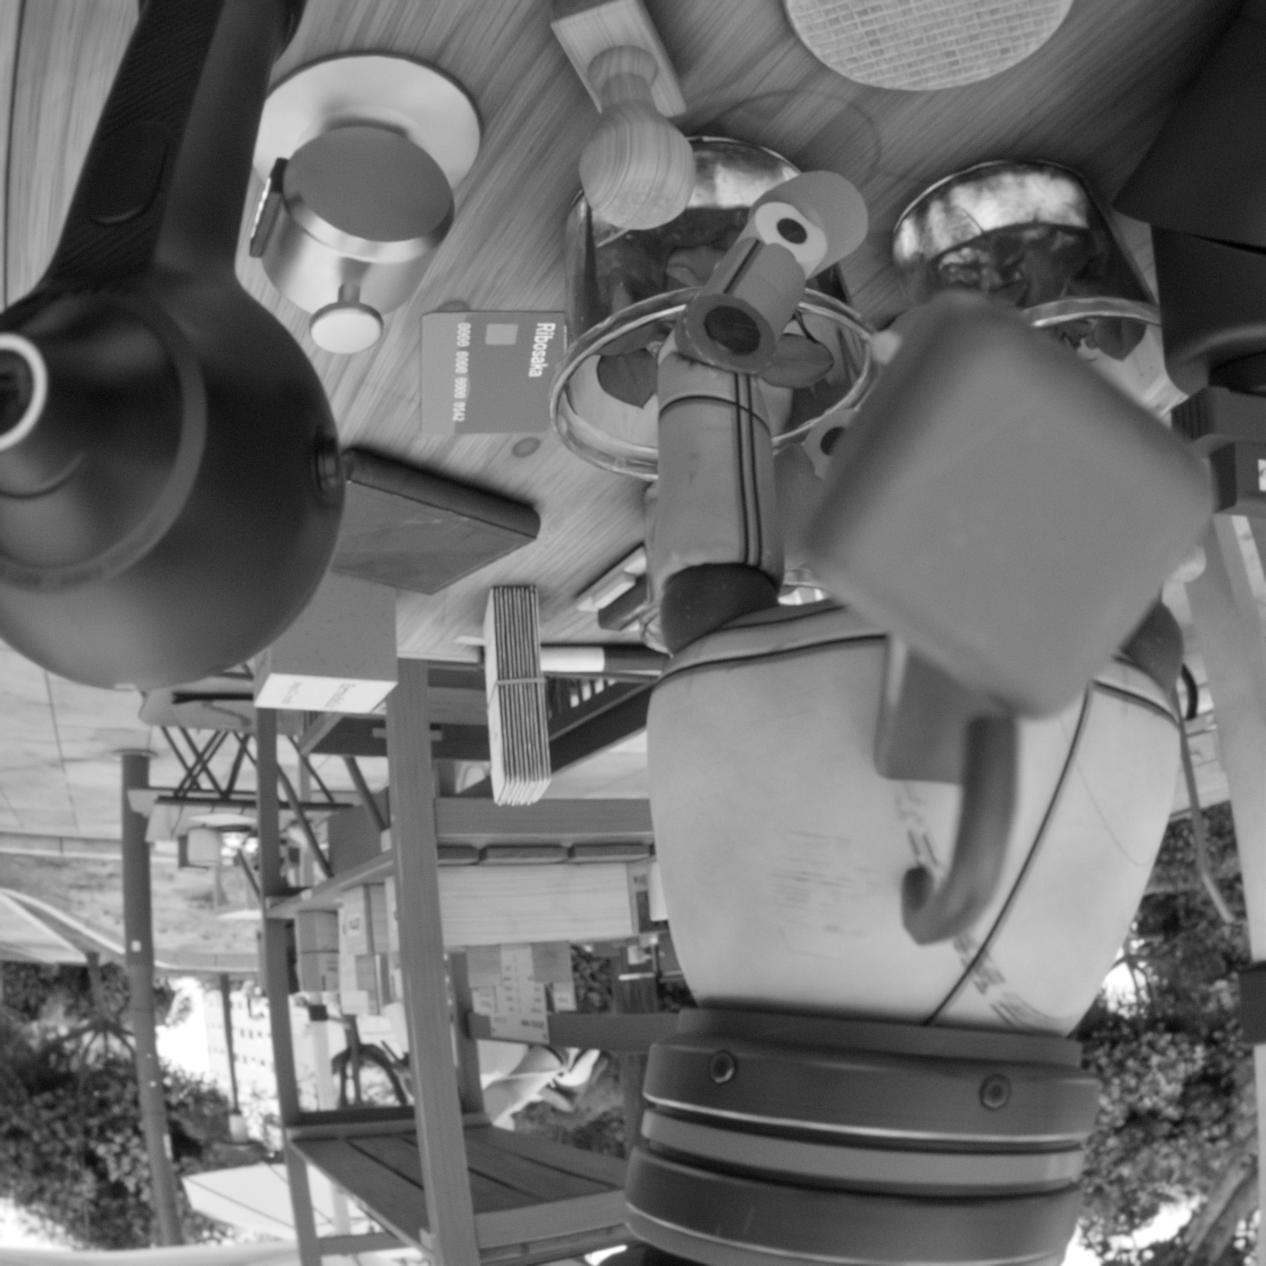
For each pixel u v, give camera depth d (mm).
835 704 107
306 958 1287
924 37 225
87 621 80
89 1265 2244
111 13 188
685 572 132
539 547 543
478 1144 1265
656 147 200
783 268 152
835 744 106
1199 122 203
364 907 975
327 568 123
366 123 237
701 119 263
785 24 229
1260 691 562
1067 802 102
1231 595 584
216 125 97
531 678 573
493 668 579
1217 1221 4982
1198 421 217
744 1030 106
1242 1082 22661
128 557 77
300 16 124
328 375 366
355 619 525
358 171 227
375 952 965
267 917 1414
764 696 114
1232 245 208
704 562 130
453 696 1197
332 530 111
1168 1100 23707
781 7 223
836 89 253
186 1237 24205
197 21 99
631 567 558
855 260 332
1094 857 104
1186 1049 22551
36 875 6636
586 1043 1174
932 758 94
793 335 290
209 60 97
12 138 216
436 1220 698
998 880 51
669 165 201
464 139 255
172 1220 3186
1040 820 101
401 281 240
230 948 9204
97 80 207
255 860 2472
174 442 77
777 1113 96
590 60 220
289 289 236
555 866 924
